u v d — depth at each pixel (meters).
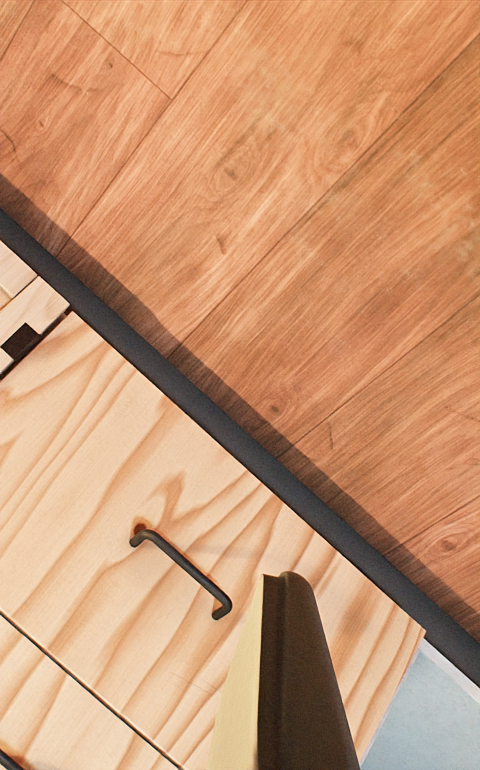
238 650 0.075
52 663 1.211
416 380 1.399
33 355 1.383
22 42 1.381
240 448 1.563
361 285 1.357
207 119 1.324
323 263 1.364
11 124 1.462
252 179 1.343
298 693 0.064
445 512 1.499
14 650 1.198
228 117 1.309
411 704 1.557
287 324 1.442
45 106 1.421
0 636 1.197
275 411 1.535
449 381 1.377
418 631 1.473
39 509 1.290
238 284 1.442
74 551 1.287
